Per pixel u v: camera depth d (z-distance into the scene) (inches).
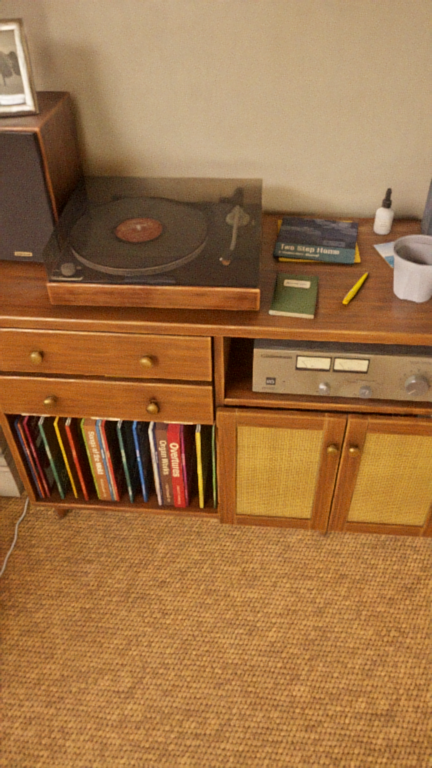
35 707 58.90
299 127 56.93
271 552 70.42
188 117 57.22
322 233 58.94
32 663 61.90
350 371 53.36
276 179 60.57
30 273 55.47
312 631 63.75
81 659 62.10
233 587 67.42
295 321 49.81
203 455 66.47
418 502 63.09
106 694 59.65
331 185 60.48
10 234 54.52
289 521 66.86
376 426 55.57
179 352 51.85
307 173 59.87
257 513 66.92
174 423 61.70
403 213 61.80
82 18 52.30
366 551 70.28
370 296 52.06
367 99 54.71
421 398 54.84
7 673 61.23
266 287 53.25
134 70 54.81
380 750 55.73
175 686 60.07
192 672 61.00
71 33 53.18
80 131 59.04
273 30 51.63
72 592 67.33
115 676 60.85
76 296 49.99
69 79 55.83
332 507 64.46
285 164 59.46
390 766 54.80
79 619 65.12
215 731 57.13
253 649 62.53
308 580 67.85
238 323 49.76
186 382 54.80
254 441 58.93
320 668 61.05
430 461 58.62
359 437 56.77
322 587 67.23
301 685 59.93
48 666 61.66
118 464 68.79
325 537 71.69
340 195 61.11
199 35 52.40
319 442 58.19
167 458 63.97
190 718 57.97
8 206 52.61
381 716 57.78
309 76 53.85
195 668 61.28
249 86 54.87
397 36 51.10
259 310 50.94
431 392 54.24
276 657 61.91
